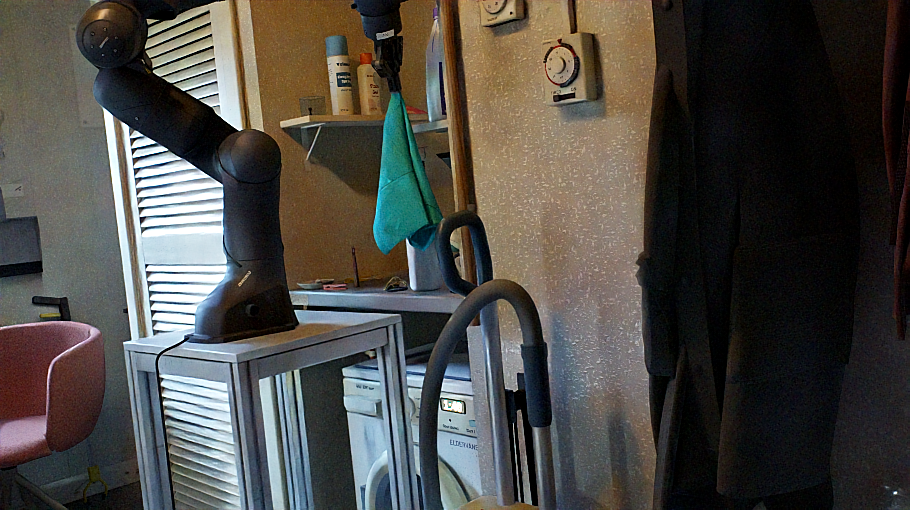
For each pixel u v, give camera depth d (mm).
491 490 1739
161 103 1569
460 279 1434
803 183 1131
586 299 1510
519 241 1605
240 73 2210
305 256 2258
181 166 2502
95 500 3488
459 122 1648
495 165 1626
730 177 1076
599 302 1491
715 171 1062
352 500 2356
